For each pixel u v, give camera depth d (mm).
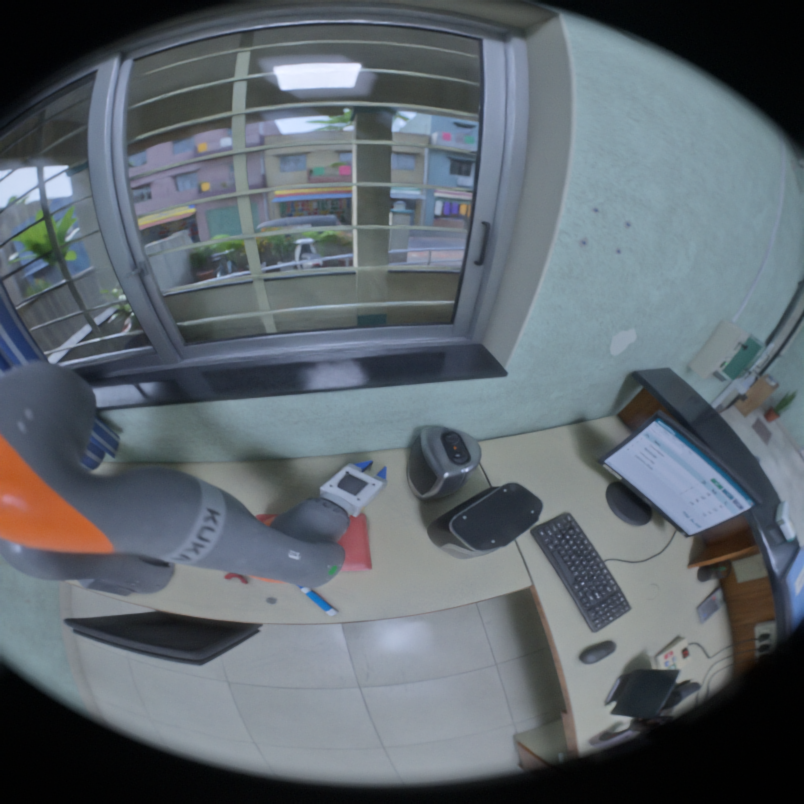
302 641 692
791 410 1276
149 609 659
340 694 423
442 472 529
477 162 339
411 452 701
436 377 566
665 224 305
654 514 554
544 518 611
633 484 546
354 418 667
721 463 325
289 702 337
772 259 306
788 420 1318
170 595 382
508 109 217
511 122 239
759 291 456
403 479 733
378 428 719
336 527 395
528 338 535
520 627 722
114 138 142
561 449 803
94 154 144
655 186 235
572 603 385
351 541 515
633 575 406
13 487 72
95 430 449
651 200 264
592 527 565
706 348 674
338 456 793
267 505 649
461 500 676
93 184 199
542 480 713
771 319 638
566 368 641
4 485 66
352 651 664
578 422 940
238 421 612
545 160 269
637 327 552
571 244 361
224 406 562
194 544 200
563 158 235
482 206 417
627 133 150
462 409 709
